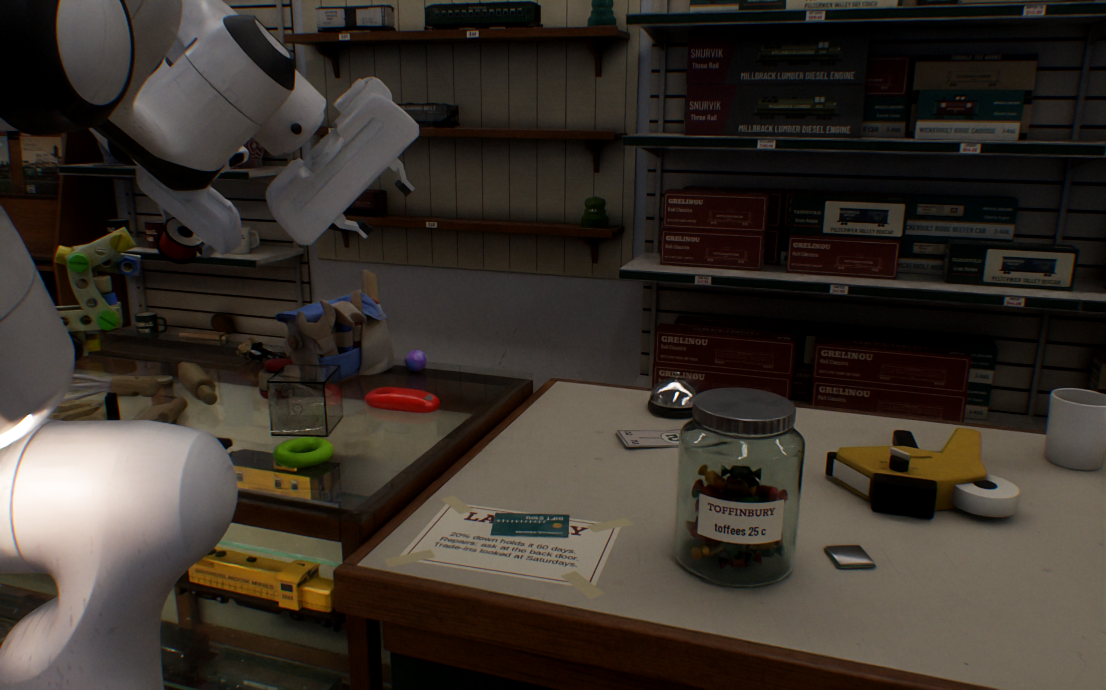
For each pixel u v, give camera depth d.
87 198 3.387
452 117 2.896
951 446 1.113
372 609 0.870
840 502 1.034
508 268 3.027
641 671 0.787
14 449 0.593
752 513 0.820
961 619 0.798
